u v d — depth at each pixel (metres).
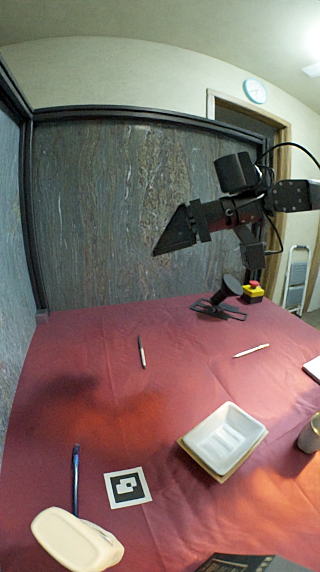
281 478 0.212
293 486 0.194
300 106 1.252
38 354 0.477
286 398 0.367
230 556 0.084
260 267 0.335
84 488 0.206
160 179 0.635
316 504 0.152
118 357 0.498
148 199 0.651
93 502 0.187
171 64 0.873
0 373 0.310
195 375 0.449
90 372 0.442
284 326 0.634
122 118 0.499
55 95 0.775
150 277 0.767
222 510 0.181
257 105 1.166
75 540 0.074
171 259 0.766
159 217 0.689
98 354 0.503
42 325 0.605
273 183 0.293
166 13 0.466
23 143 0.416
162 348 0.538
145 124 0.539
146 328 0.624
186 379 0.437
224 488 0.214
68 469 0.230
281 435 0.288
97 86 0.832
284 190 0.288
